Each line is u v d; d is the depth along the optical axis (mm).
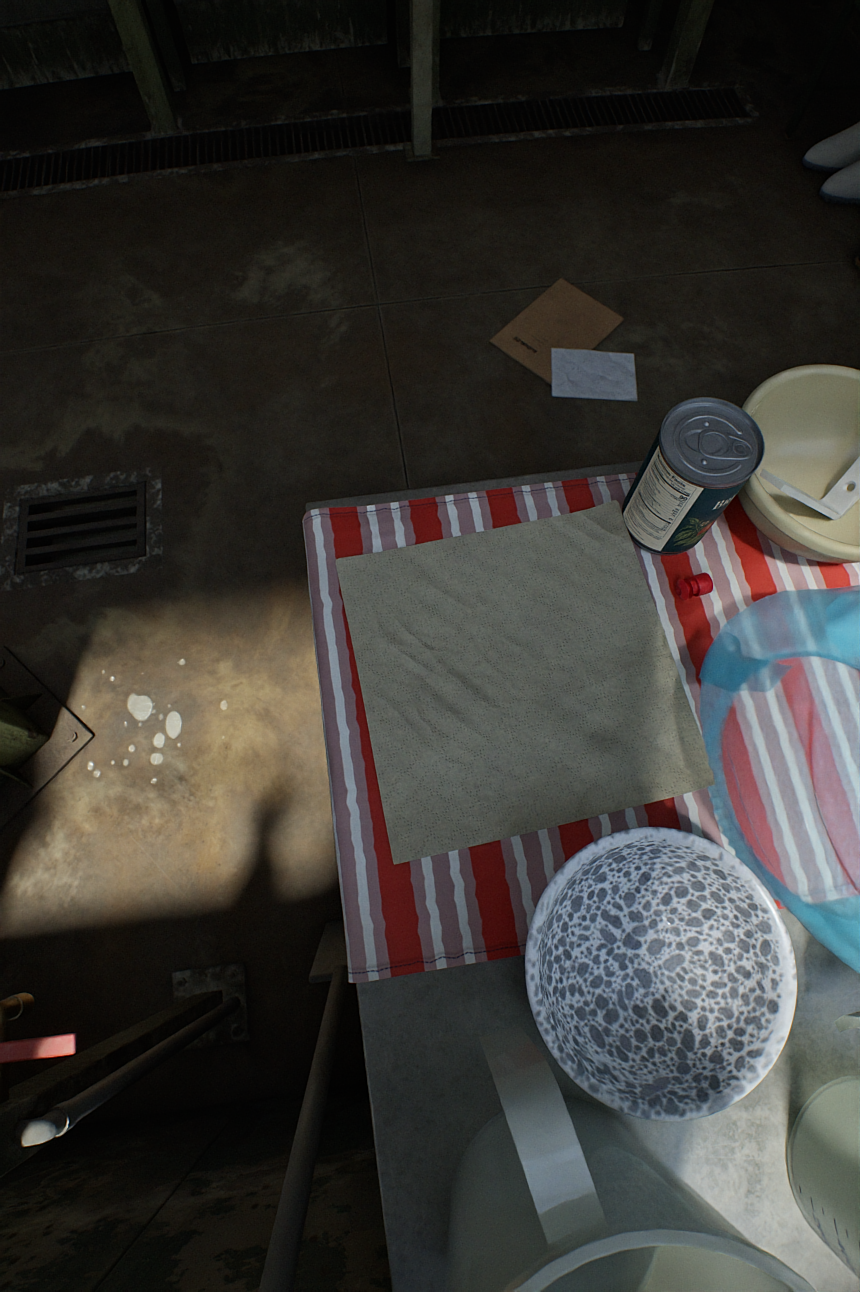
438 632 480
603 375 1611
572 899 404
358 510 513
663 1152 375
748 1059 347
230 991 1154
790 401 491
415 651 475
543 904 362
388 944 411
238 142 1905
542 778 446
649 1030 389
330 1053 721
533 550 502
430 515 513
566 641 478
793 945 413
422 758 450
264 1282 424
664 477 425
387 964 407
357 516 511
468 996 403
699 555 502
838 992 403
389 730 456
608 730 456
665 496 436
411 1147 376
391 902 419
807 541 429
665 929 413
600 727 457
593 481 523
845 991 403
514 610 486
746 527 510
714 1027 377
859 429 495
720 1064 355
